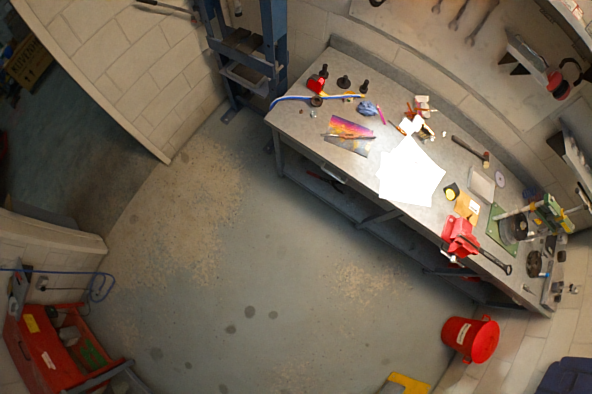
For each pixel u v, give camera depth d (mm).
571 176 560
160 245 1609
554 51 375
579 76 306
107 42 837
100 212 1686
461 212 842
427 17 736
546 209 809
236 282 1524
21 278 562
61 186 1767
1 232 487
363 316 1411
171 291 1461
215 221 1710
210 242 1641
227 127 2053
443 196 881
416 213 854
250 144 1983
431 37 797
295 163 1719
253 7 1338
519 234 658
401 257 1587
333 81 1128
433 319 1346
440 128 1027
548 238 718
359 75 1152
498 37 555
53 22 496
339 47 1206
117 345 1182
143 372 1110
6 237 524
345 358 1271
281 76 1431
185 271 1537
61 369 512
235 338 1340
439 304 1395
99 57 841
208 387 1133
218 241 1647
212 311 1421
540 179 772
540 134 645
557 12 278
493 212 825
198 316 1395
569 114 447
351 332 1361
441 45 790
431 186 899
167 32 1165
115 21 810
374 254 1607
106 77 948
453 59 796
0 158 1845
